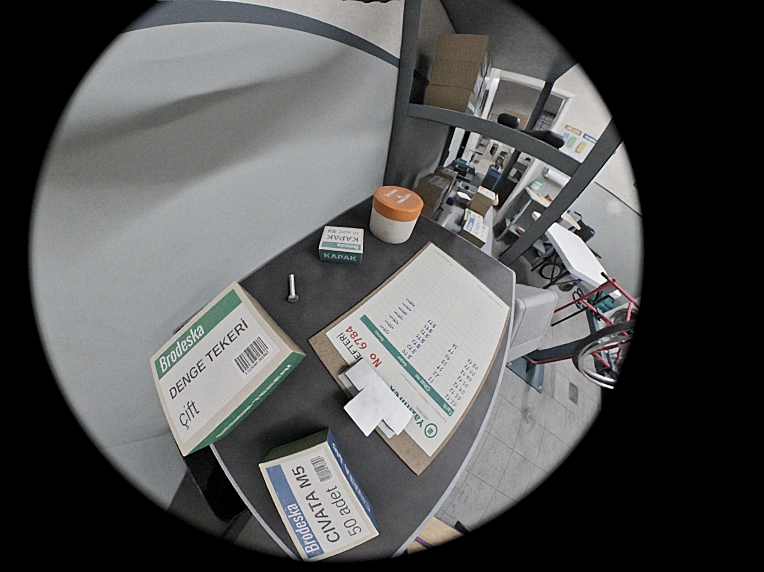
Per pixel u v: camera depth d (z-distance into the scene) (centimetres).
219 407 8.4
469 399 11.7
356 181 35.6
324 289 24.1
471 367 14.3
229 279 24.2
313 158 23.5
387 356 16.9
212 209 16.5
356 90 19.7
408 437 10.3
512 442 35.3
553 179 87.2
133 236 10.0
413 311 20.7
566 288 94.3
